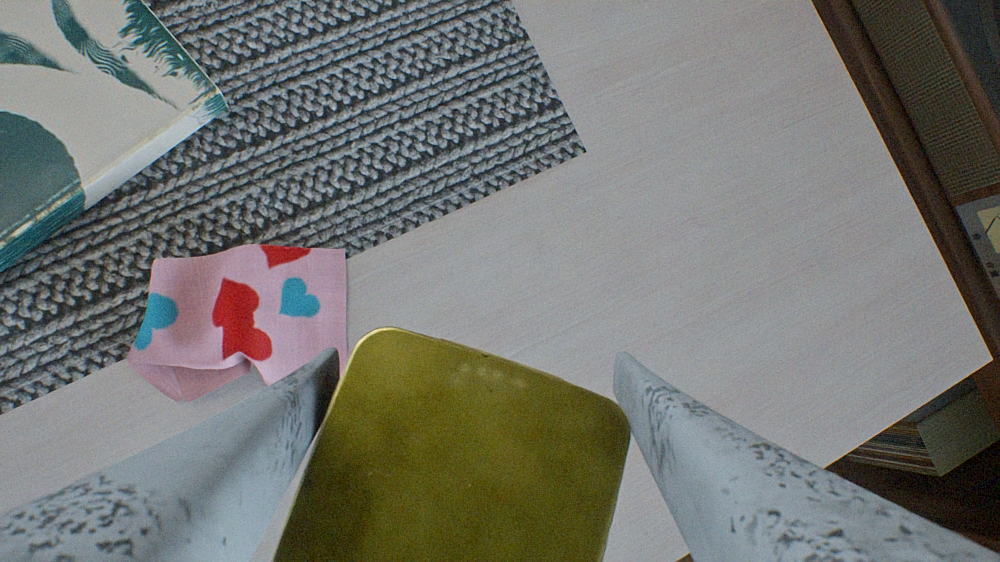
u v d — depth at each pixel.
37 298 0.410
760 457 0.103
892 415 0.510
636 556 0.460
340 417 0.145
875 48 0.697
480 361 0.150
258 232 0.440
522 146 0.480
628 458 0.468
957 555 0.075
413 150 0.465
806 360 0.502
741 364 0.492
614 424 0.149
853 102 0.538
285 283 0.424
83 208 0.415
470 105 0.477
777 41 0.532
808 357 0.503
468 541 0.141
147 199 0.429
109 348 0.414
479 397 0.148
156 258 0.426
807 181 0.521
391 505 0.142
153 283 0.400
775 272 0.506
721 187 0.507
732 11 0.528
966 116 0.633
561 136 0.487
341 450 0.143
